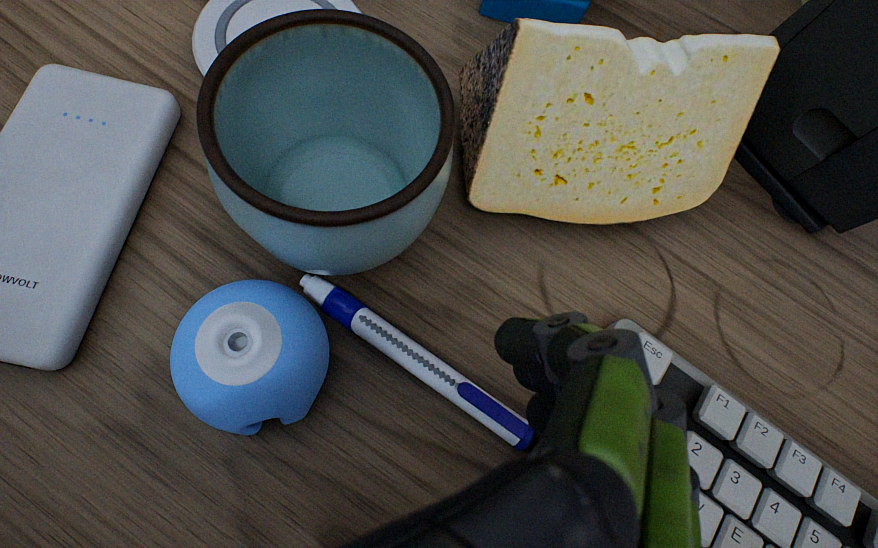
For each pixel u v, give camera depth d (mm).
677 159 239
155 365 220
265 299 189
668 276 270
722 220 287
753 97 222
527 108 212
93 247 217
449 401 232
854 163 248
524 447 219
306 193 247
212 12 275
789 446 215
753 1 352
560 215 253
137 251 235
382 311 242
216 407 179
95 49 268
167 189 248
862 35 220
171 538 200
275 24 186
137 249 236
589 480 62
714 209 289
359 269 204
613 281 264
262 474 212
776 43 209
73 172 227
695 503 111
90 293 215
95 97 241
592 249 269
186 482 207
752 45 206
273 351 180
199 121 168
